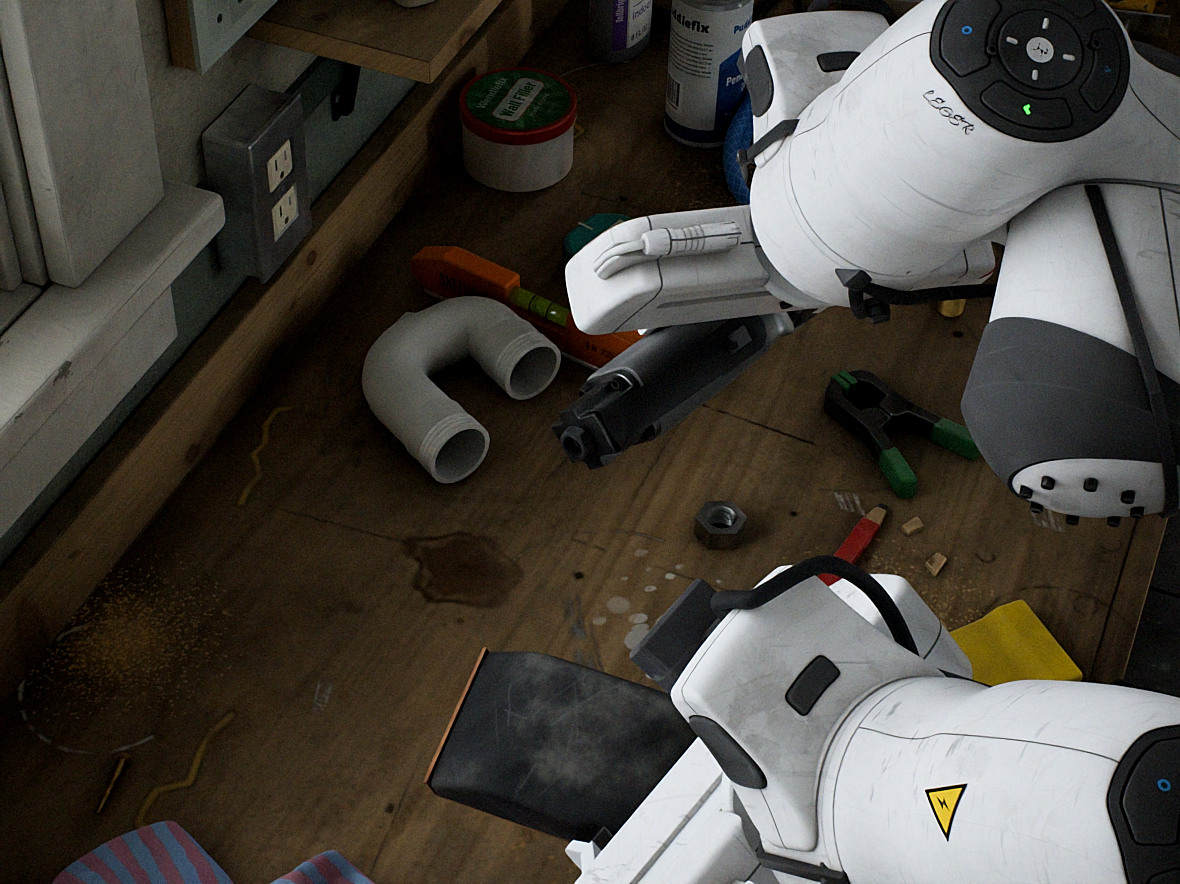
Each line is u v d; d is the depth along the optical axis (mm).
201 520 1325
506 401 1418
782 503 1352
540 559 1308
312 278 1455
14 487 1157
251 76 1321
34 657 1229
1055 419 728
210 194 1224
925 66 710
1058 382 725
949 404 1429
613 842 755
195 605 1271
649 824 748
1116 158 732
